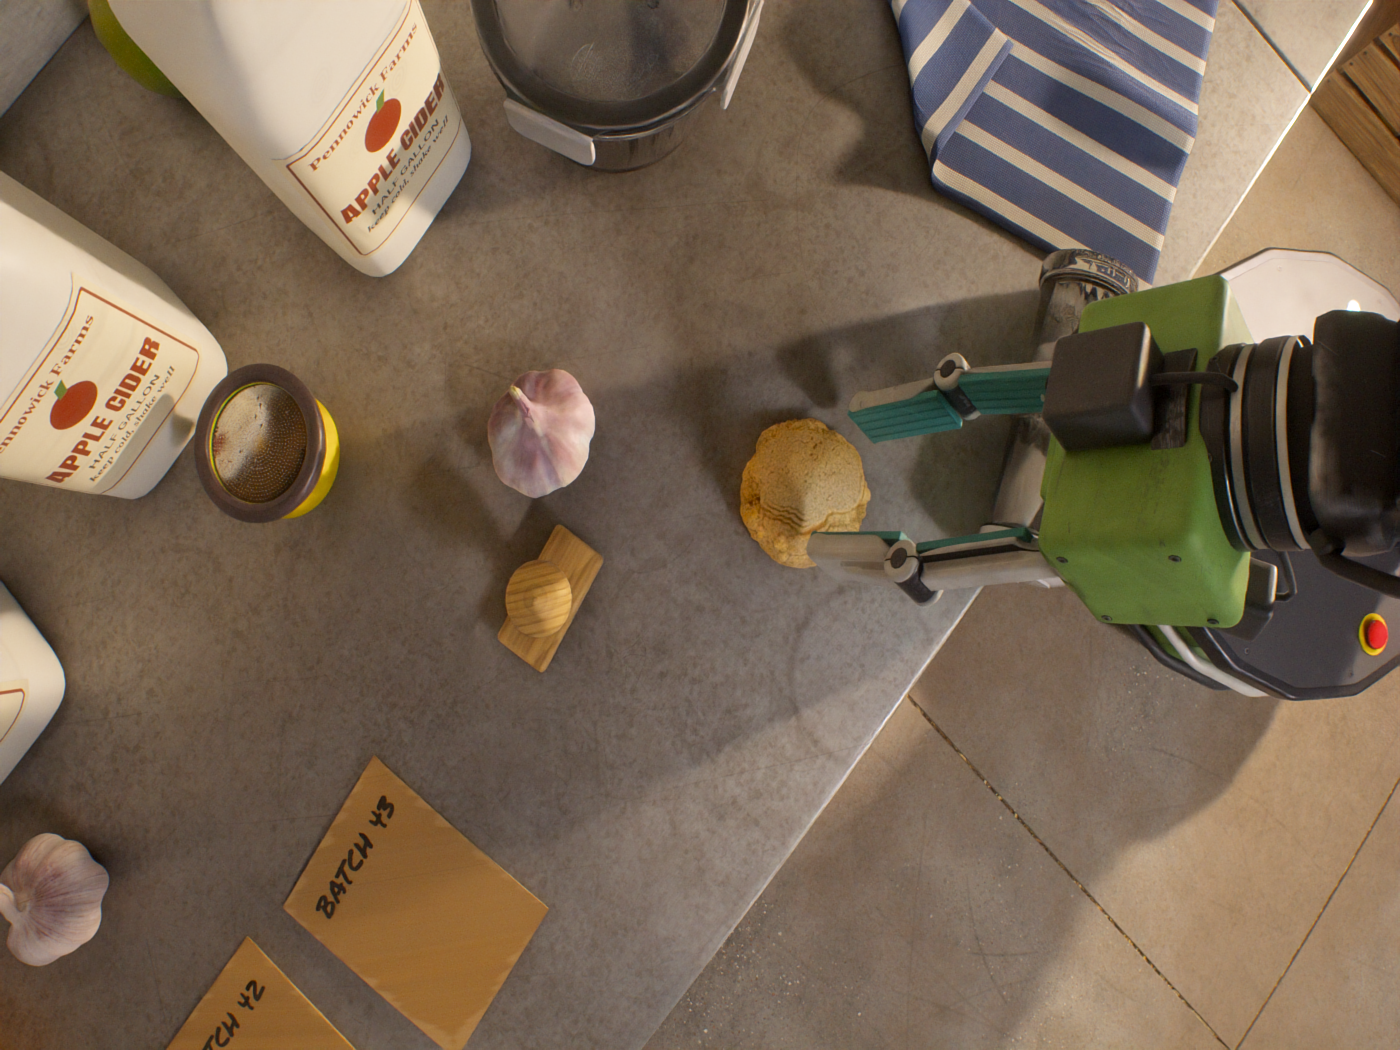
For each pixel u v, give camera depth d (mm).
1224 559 275
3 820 424
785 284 480
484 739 451
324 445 403
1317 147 1364
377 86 340
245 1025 429
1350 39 1298
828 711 469
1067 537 293
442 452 458
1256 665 1024
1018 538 332
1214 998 1262
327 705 445
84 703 432
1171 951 1260
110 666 435
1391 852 1304
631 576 463
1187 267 504
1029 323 492
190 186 453
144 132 452
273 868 437
